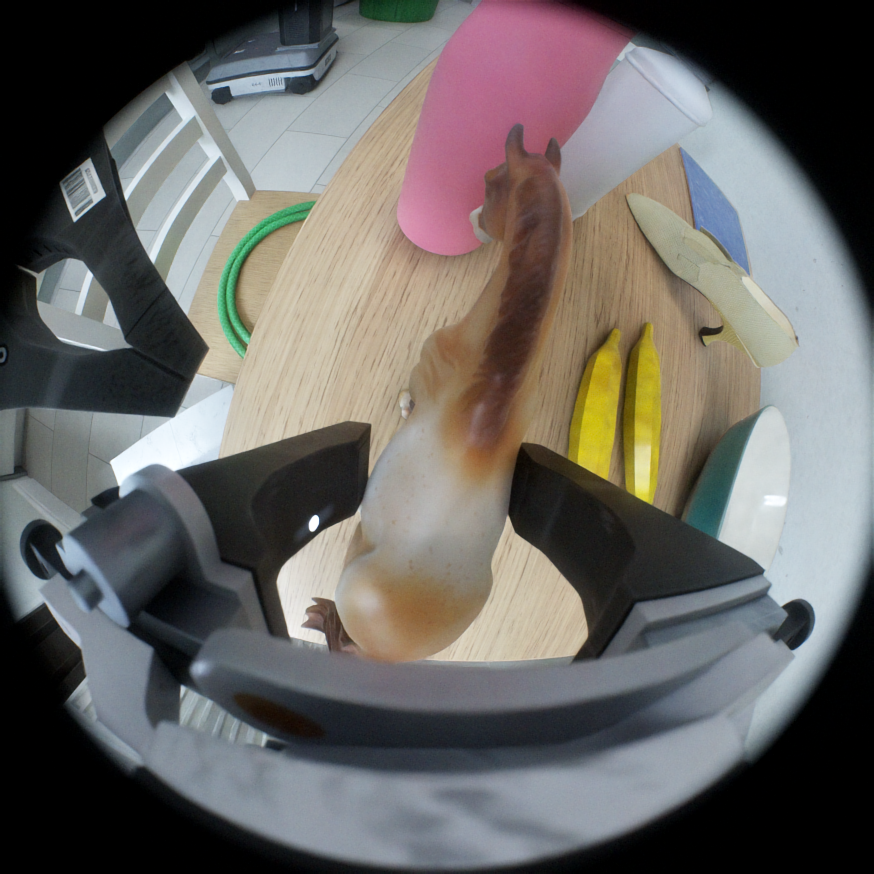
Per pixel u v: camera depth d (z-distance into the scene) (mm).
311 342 187
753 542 277
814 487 220
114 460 362
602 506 66
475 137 88
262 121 723
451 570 83
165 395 54
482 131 84
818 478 215
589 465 206
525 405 85
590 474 84
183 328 53
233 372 432
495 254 212
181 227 291
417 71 843
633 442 225
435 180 124
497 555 226
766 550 255
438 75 66
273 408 184
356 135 834
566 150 141
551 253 59
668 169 270
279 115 737
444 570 83
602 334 238
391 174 189
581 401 216
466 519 87
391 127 184
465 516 86
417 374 111
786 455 234
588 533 69
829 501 186
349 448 87
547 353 225
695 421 278
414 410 101
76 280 580
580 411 215
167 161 188
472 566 87
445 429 87
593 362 218
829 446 201
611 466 247
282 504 65
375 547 85
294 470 68
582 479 79
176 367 55
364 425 104
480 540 89
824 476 204
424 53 831
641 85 62
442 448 88
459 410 83
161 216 680
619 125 97
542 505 87
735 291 186
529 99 62
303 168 806
